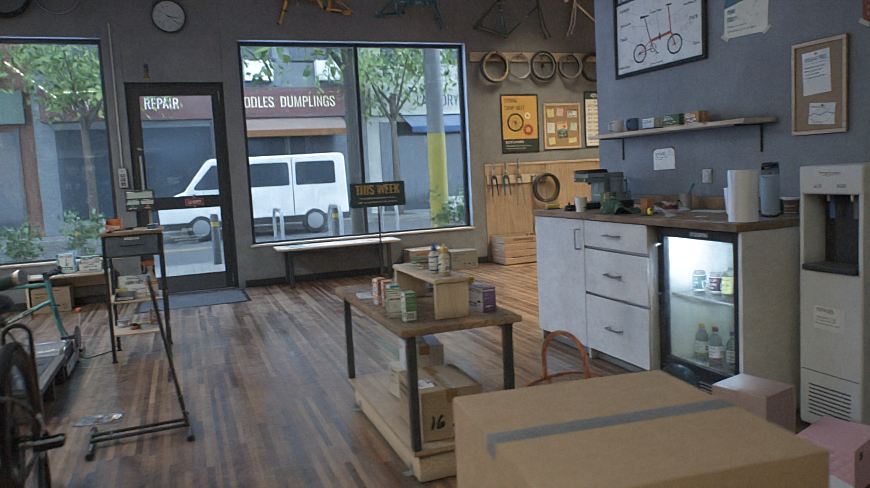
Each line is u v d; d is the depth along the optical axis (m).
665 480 1.274
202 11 7.455
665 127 3.979
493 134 8.749
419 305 3.019
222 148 7.697
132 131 7.354
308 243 8.031
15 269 7.014
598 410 1.649
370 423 3.348
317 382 4.062
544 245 4.657
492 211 8.810
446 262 2.757
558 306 4.548
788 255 3.130
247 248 7.795
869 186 2.697
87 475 2.915
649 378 1.870
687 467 1.320
